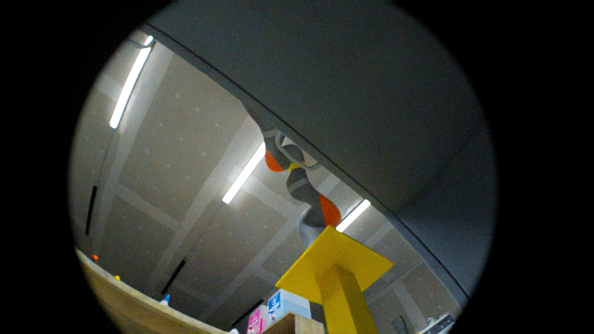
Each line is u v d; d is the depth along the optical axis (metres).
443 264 0.257
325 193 2.532
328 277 0.652
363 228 2.779
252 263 3.009
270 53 0.273
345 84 0.293
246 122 2.146
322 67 0.282
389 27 0.256
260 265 3.029
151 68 1.866
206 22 0.251
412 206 0.368
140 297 0.827
